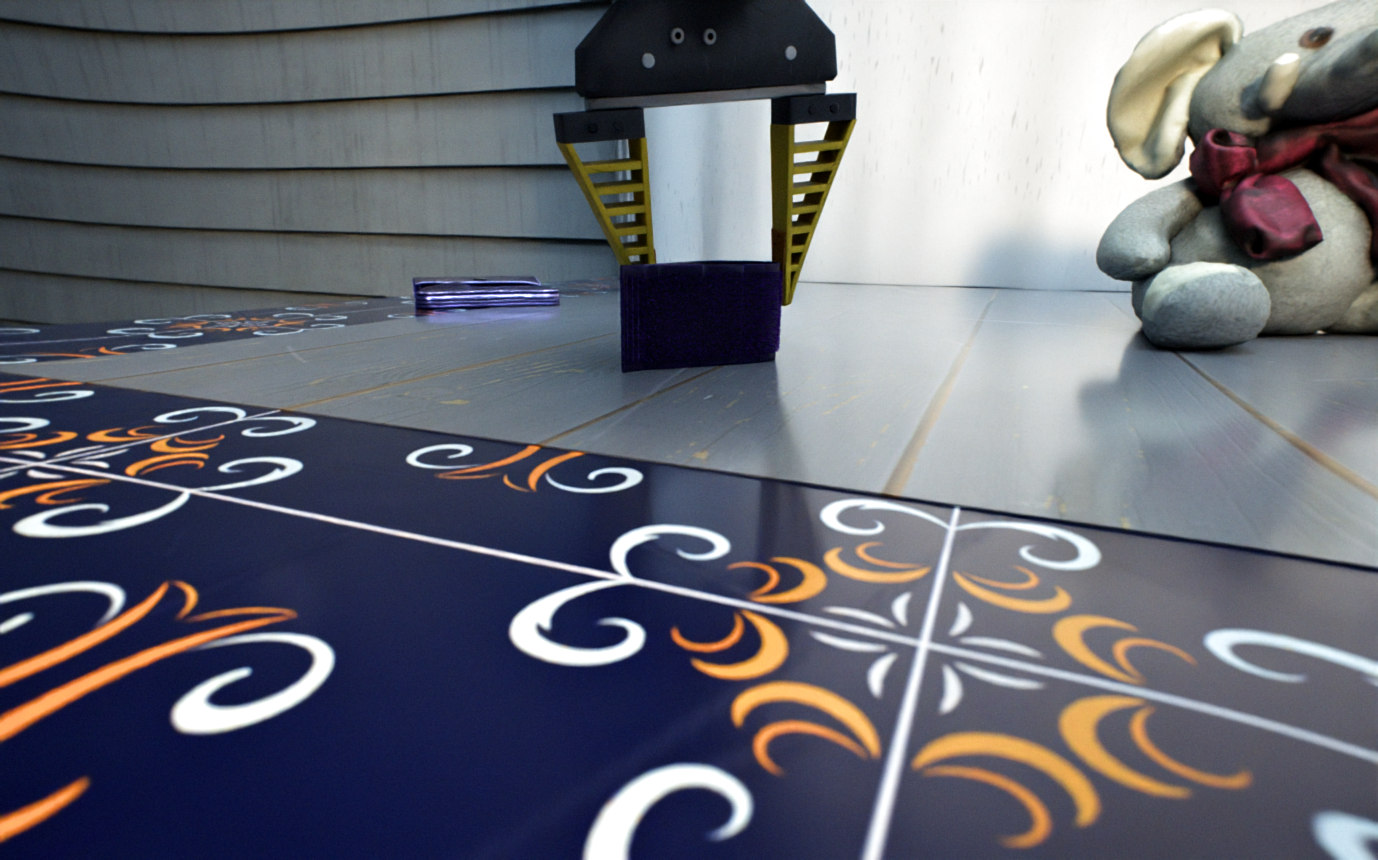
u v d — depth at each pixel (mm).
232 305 1607
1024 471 216
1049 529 176
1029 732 104
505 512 182
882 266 1006
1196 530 175
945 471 215
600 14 1166
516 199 1289
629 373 357
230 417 269
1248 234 472
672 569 152
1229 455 234
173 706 109
